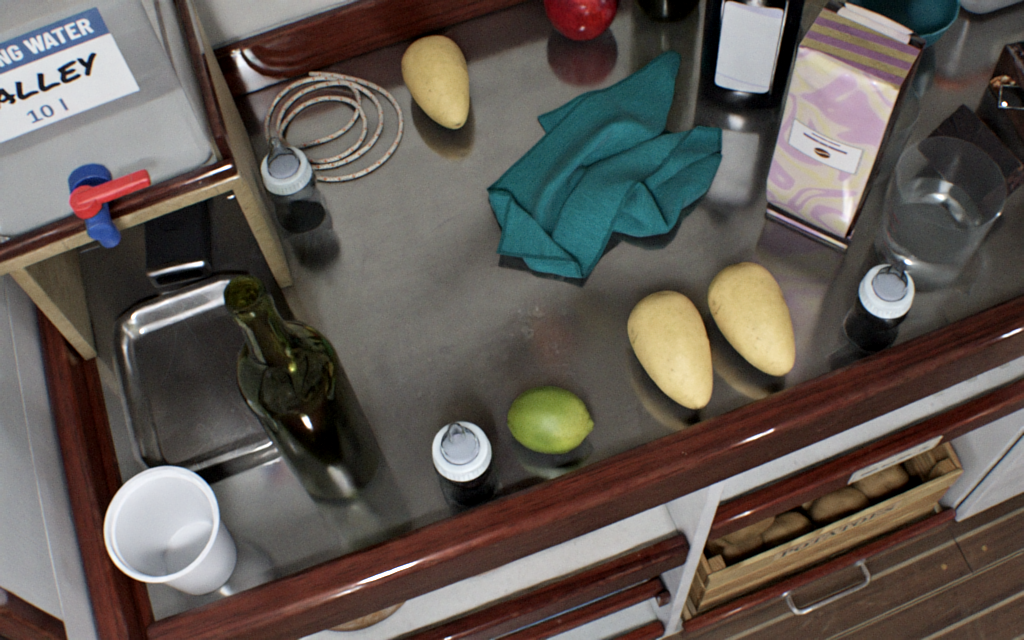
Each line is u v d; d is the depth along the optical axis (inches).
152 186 32.46
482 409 38.14
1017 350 38.27
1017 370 51.07
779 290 37.23
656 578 59.67
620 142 42.30
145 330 40.34
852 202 35.97
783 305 36.79
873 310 35.63
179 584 33.67
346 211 42.25
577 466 36.97
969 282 39.18
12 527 30.17
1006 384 50.78
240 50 43.01
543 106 43.97
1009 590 68.43
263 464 37.69
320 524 36.58
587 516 35.66
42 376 37.92
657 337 36.27
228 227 42.29
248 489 37.30
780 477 49.51
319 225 42.04
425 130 43.79
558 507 34.74
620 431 37.45
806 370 38.02
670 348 36.03
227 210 42.66
